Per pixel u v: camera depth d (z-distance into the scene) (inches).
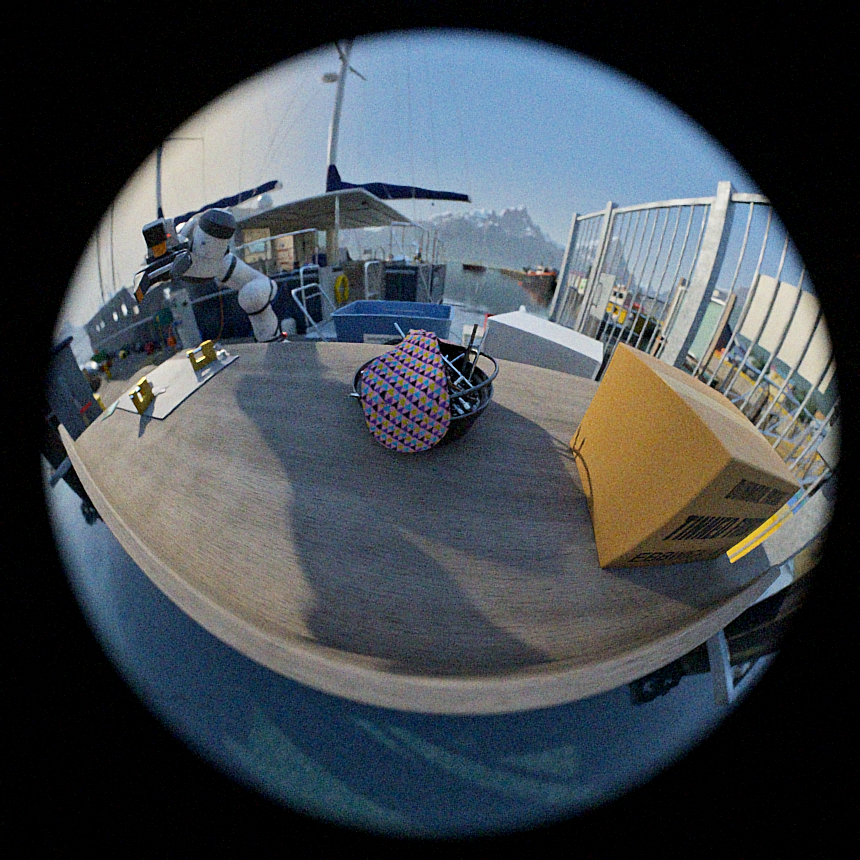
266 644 2.88
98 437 7.38
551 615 6.40
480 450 12.55
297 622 5.40
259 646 2.79
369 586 6.89
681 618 5.16
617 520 7.58
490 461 12.00
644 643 3.69
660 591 6.44
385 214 168.17
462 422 10.38
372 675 2.98
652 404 6.66
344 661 3.26
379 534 8.46
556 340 37.40
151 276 5.76
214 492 8.18
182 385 14.63
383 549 8.02
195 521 6.80
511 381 19.19
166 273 6.72
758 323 12.26
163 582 2.72
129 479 6.60
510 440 13.41
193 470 8.71
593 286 62.63
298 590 6.24
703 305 22.95
